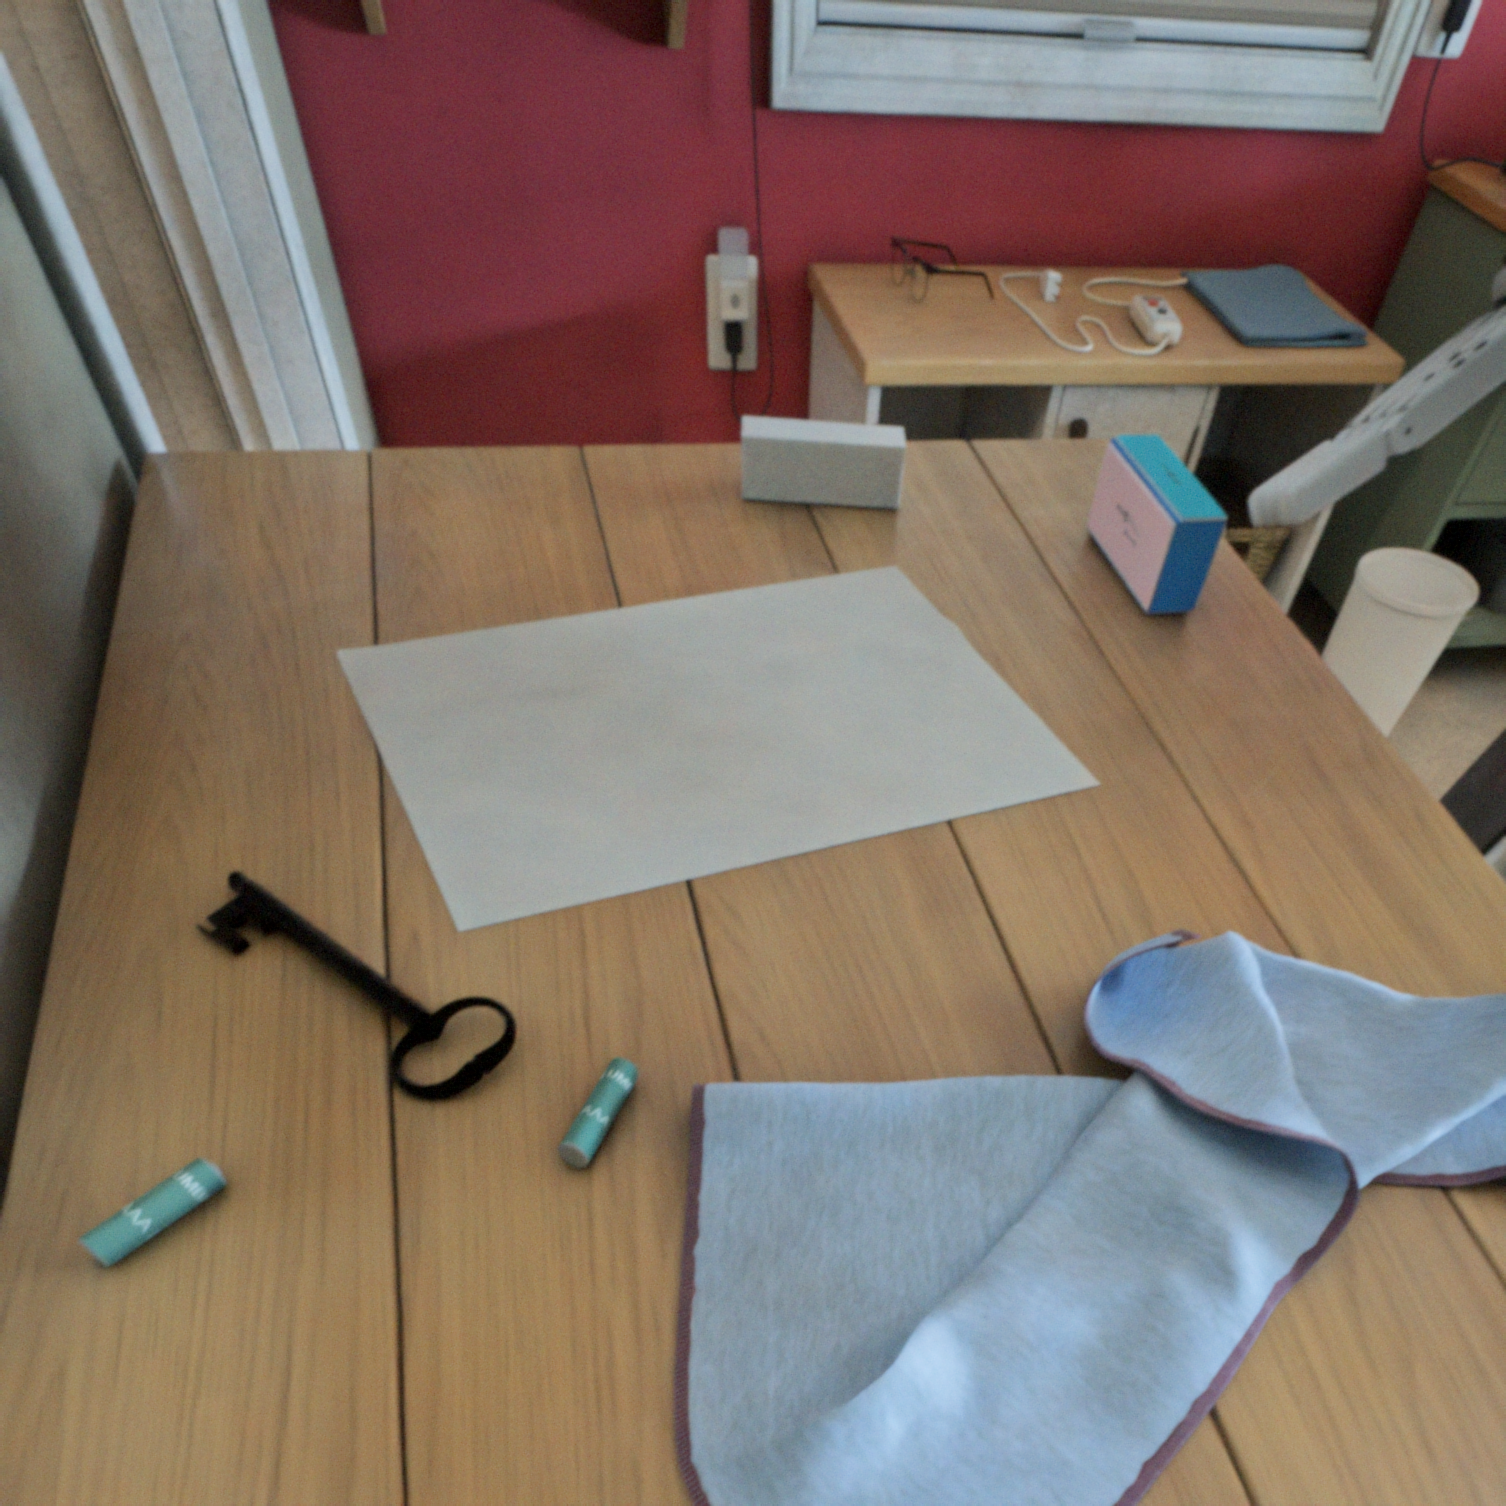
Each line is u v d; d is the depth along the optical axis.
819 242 1.469
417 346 1.481
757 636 0.449
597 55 1.279
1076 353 1.371
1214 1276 0.285
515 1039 0.317
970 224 1.484
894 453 0.495
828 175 1.412
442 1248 0.286
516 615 0.446
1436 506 1.612
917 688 0.436
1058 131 1.419
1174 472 0.465
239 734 0.393
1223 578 0.502
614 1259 0.287
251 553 0.457
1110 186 1.479
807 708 0.424
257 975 0.332
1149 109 1.408
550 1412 0.264
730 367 1.569
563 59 1.276
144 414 0.505
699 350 1.547
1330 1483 0.268
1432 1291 0.300
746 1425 0.263
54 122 0.984
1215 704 0.446
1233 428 1.762
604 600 0.456
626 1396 0.267
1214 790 0.415
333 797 0.378
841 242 1.474
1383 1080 0.333
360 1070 0.315
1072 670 0.452
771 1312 0.281
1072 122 1.414
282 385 1.122
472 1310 0.277
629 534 0.486
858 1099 0.308
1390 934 0.378
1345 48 1.407
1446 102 1.471
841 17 1.293
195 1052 0.314
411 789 0.382
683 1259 0.287
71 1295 0.271
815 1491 0.253
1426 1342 0.291
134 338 1.122
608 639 0.440
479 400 1.547
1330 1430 0.275
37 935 0.352
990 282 1.481
